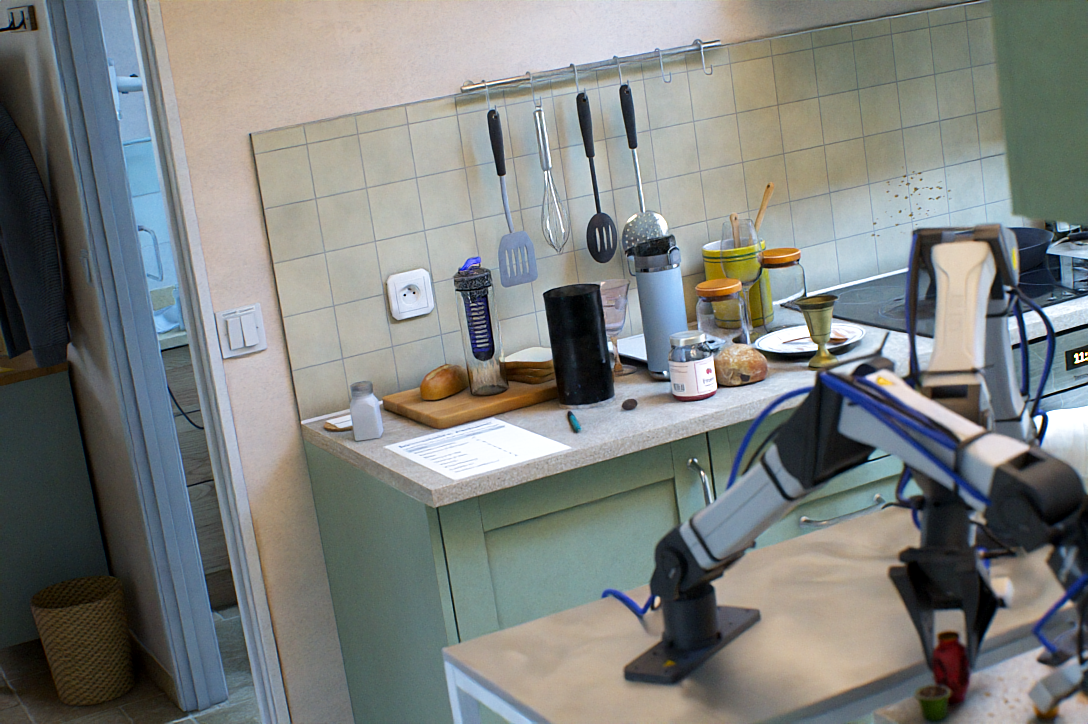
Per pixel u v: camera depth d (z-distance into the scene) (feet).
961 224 13.672
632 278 12.545
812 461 6.269
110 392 15.227
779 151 12.912
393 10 11.604
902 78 13.278
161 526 15.076
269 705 11.924
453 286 11.992
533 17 12.019
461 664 7.358
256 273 11.449
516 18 11.969
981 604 6.462
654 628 7.409
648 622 7.481
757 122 12.805
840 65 13.037
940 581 6.483
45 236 15.389
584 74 12.193
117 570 16.679
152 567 15.156
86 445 16.651
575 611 7.714
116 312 14.710
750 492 6.630
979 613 6.450
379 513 10.725
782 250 12.143
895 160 13.343
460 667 7.376
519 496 10.275
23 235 15.289
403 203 11.769
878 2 13.146
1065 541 5.708
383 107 11.661
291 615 11.842
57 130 14.883
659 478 10.645
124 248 14.670
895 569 6.393
